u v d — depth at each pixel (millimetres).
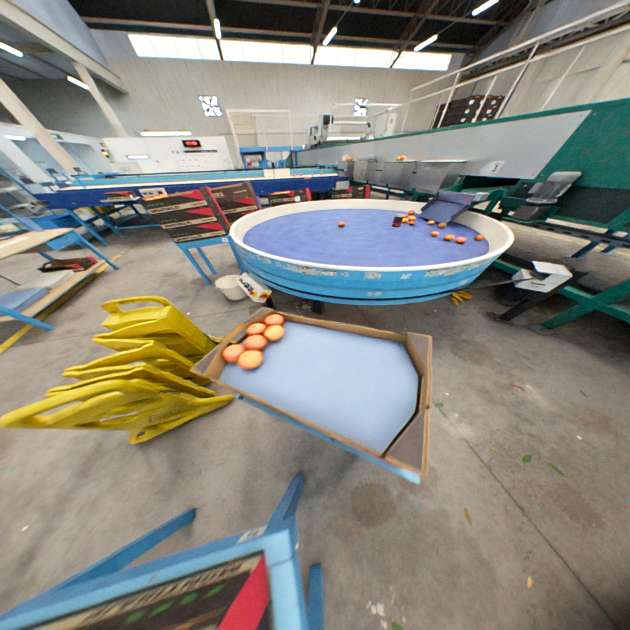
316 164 4701
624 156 992
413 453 259
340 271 912
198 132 11584
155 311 970
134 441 954
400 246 1335
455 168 1707
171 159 6410
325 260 1188
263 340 522
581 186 1147
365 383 404
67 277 2113
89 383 670
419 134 2032
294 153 6550
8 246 1736
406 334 446
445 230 1584
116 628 250
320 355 487
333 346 505
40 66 7957
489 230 1424
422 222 1789
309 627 468
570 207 1209
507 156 1420
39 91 9227
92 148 9087
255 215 1881
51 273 2116
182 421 1046
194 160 6549
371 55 10713
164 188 2968
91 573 438
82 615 299
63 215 3345
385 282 943
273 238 1549
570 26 2077
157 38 8837
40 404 516
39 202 2760
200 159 6564
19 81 8897
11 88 8995
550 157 1227
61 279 2046
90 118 10231
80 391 545
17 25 4898
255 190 3281
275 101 11271
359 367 439
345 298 1090
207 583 291
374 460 464
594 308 1229
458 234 1497
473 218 1615
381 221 1856
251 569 298
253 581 291
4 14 4690
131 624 249
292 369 465
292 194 2326
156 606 271
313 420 359
